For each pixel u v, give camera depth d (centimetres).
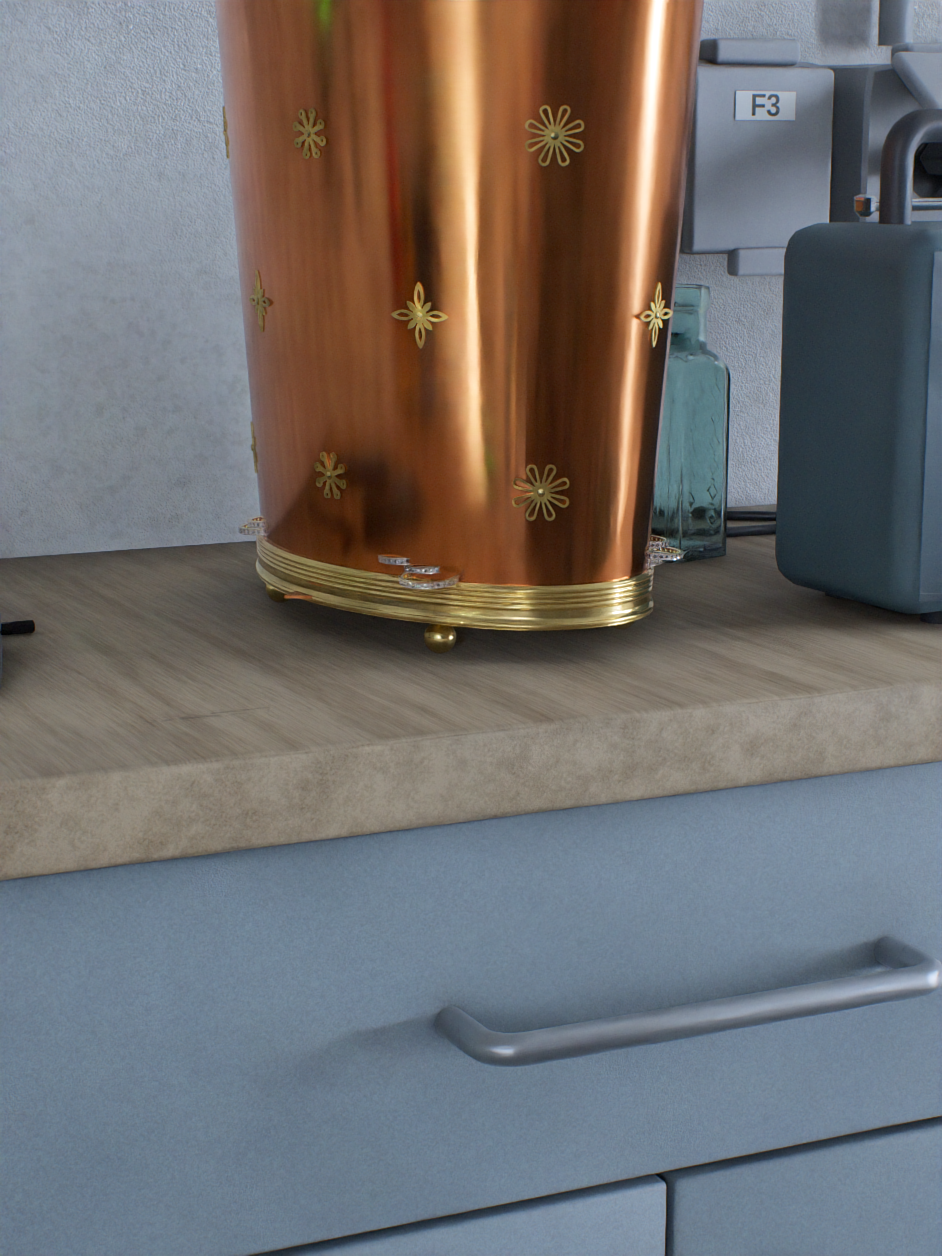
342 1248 75.5
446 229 79.0
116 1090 71.1
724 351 114.9
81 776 67.8
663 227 80.5
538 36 76.7
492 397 79.9
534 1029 77.0
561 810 76.0
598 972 77.6
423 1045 75.3
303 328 83.8
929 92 107.0
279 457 87.0
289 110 82.0
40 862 67.6
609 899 77.3
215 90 102.0
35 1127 70.2
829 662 82.4
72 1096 70.6
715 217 106.5
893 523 87.1
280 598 91.8
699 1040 79.8
